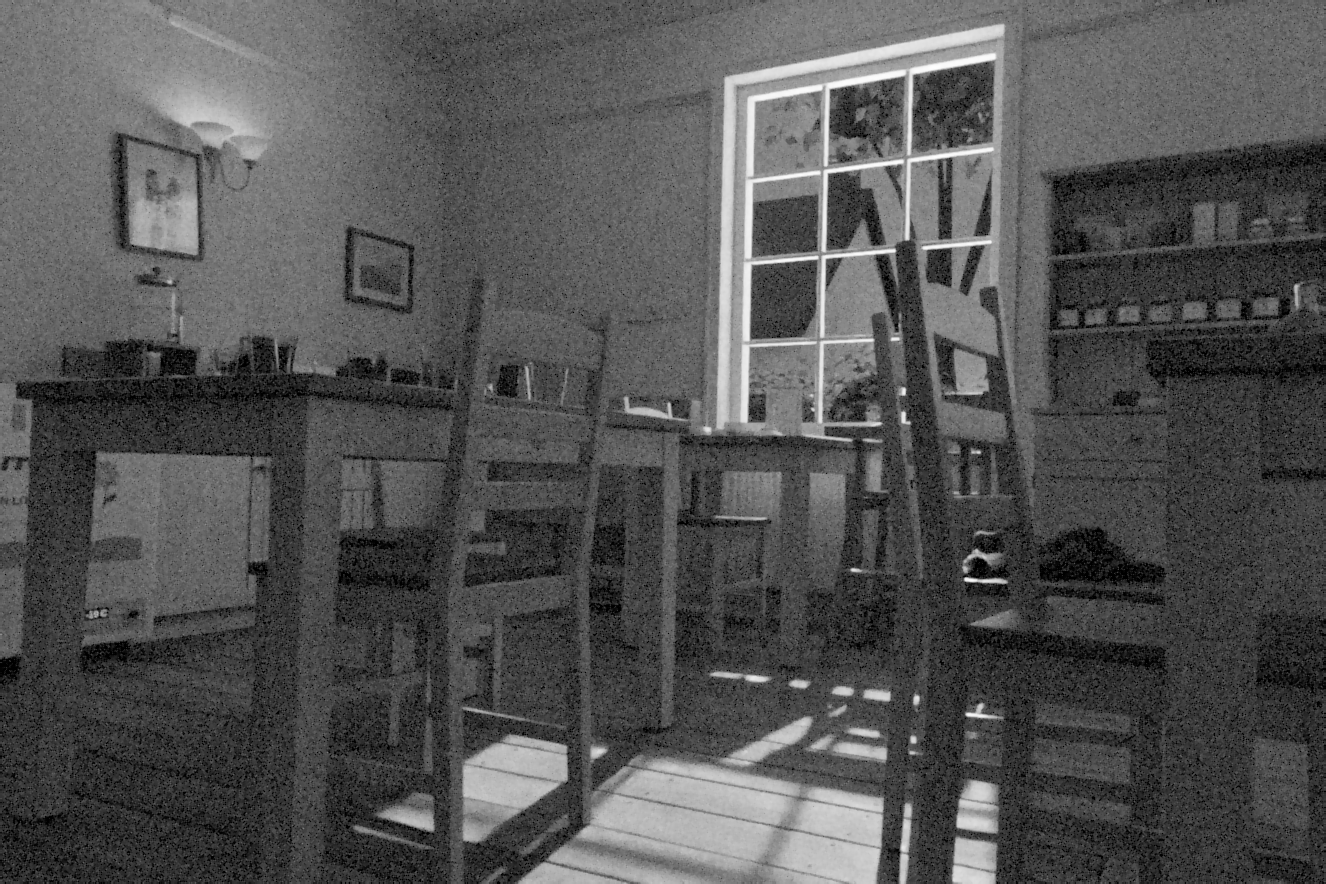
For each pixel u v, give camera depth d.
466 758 2.199
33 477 1.803
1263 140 3.622
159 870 1.578
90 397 1.714
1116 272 3.820
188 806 1.865
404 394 1.648
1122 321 3.644
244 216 4.354
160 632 3.592
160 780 2.015
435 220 5.379
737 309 4.697
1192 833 0.932
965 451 3.250
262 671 1.684
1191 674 0.936
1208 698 0.929
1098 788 1.593
